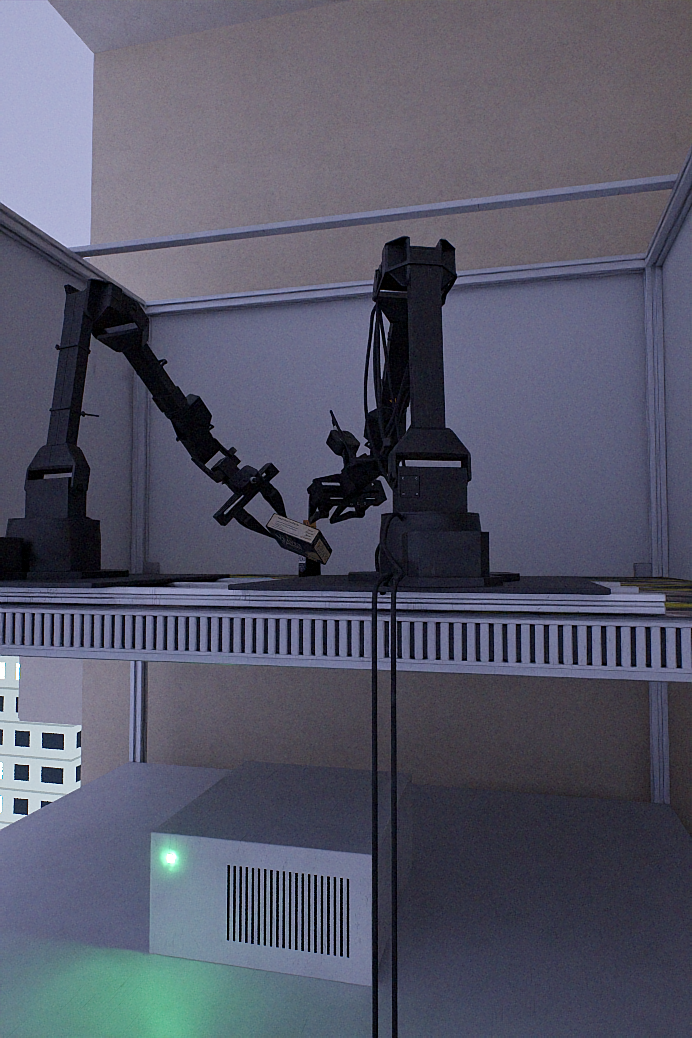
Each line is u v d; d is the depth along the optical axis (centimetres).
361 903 102.1
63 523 95.0
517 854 146.1
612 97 201.8
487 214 209.3
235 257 229.6
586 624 63.1
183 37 238.5
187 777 196.9
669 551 178.4
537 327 194.0
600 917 120.7
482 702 202.9
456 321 199.6
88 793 183.7
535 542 191.4
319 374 208.7
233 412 214.8
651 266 183.9
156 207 238.0
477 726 203.0
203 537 215.3
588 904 125.2
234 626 71.3
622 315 188.8
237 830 111.2
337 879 103.1
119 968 105.8
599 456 188.5
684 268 159.0
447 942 112.9
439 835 156.0
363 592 72.5
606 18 203.2
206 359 217.9
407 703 208.4
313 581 81.3
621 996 99.0
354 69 222.2
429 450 86.3
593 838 154.4
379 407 90.6
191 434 125.1
